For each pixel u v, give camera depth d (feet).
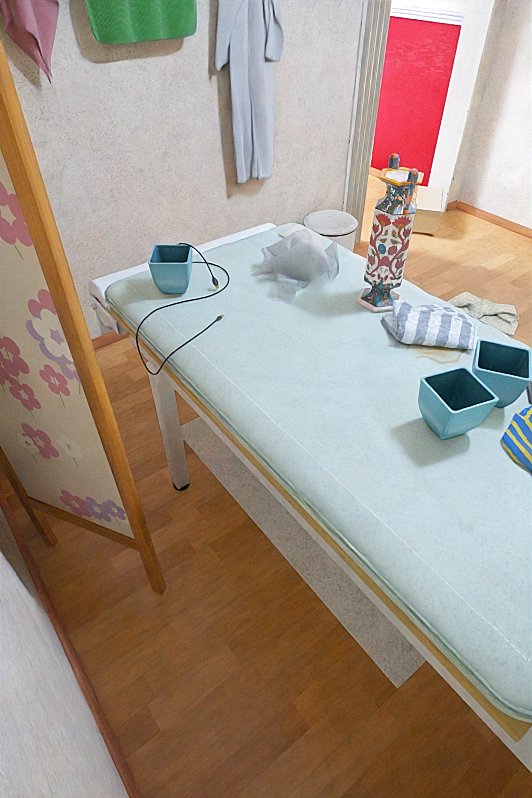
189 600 4.303
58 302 2.332
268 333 3.387
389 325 3.383
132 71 5.290
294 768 3.437
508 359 2.859
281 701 3.739
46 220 2.059
